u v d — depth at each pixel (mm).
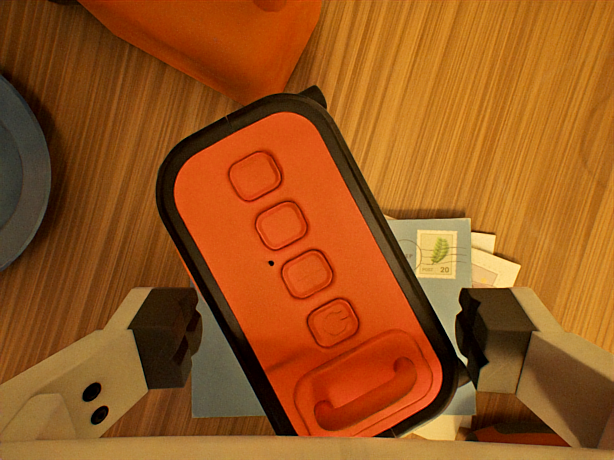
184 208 89
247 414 242
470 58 241
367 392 83
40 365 81
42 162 224
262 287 90
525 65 240
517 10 240
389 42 241
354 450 55
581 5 239
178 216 89
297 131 89
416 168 242
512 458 54
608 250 242
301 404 89
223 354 242
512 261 243
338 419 81
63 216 246
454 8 240
